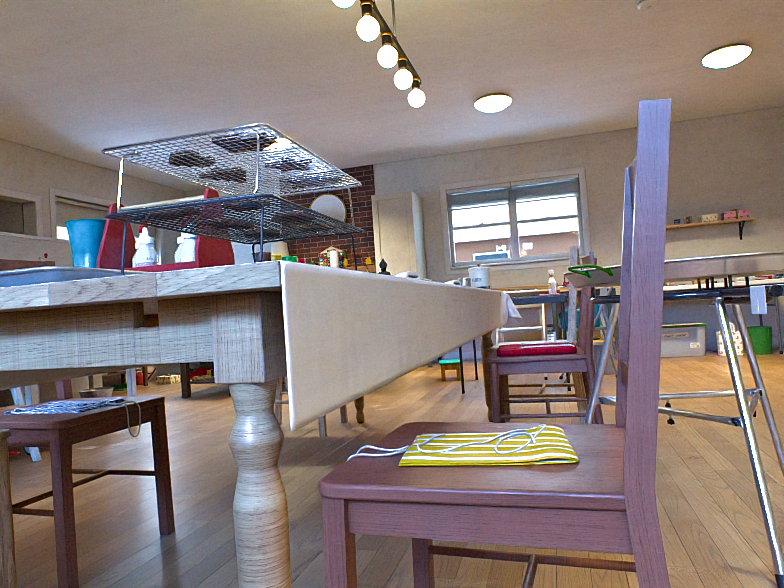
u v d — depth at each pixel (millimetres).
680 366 5204
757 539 1563
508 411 3349
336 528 805
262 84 4680
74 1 3321
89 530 1984
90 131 5514
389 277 1108
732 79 5285
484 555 1120
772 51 4710
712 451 2432
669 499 1907
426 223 7273
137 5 3406
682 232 6453
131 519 2068
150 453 3117
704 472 2162
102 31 3677
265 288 693
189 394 5389
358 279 931
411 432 1100
